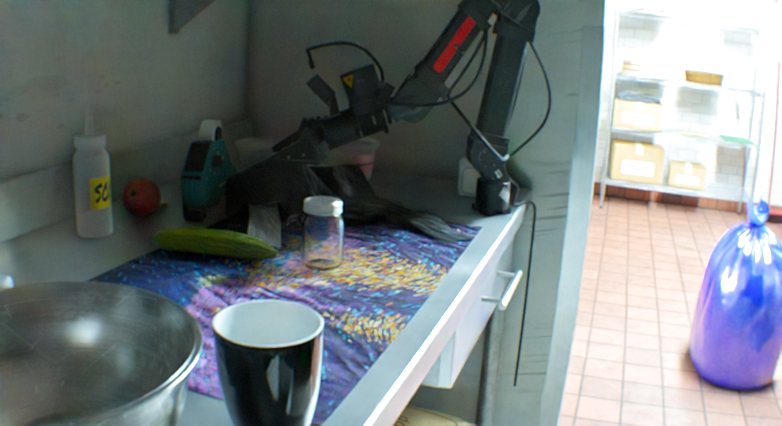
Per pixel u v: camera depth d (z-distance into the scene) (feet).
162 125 4.326
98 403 1.699
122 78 3.865
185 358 1.619
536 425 5.125
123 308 1.792
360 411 1.844
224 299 2.547
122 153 3.840
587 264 12.290
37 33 3.127
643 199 17.566
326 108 5.124
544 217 4.759
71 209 3.464
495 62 3.757
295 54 5.112
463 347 3.301
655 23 16.472
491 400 4.953
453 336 3.068
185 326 1.645
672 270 12.071
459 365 3.267
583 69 4.441
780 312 7.273
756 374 7.403
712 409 7.176
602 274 11.776
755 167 14.988
